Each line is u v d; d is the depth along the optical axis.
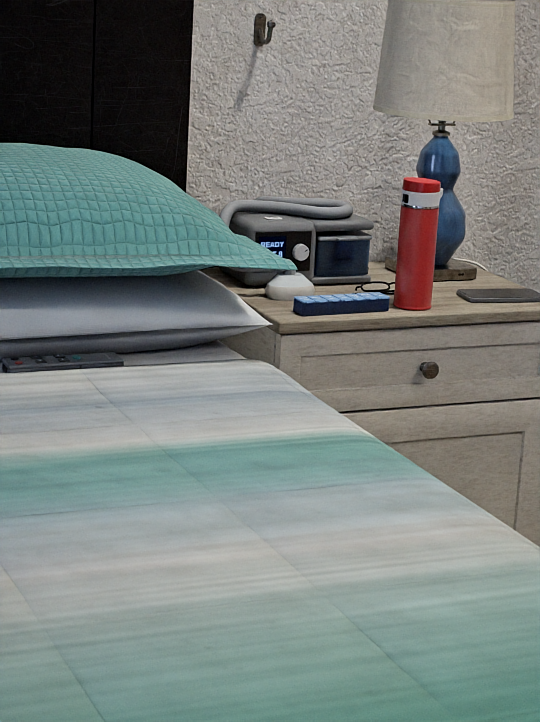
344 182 3.286
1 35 2.866
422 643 1.588
